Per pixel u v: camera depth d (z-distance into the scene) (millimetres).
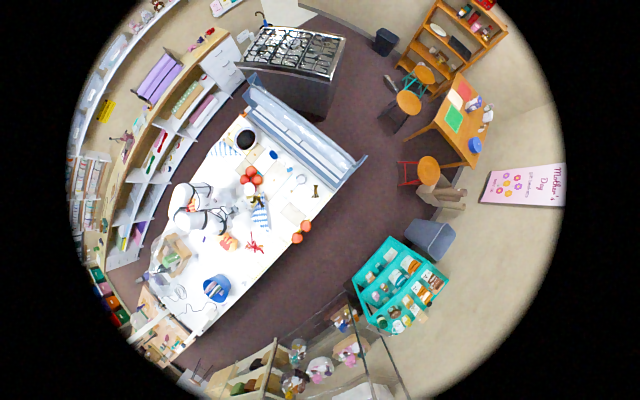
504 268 578
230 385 1105
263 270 958
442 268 1163
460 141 1166
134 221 1448
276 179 999
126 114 913
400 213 1864
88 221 723
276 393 943
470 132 1173
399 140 1929
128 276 1764
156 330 872
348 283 1805
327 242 1847
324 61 1089
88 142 588
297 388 813
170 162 1829
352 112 1956
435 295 957
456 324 617
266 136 1007
